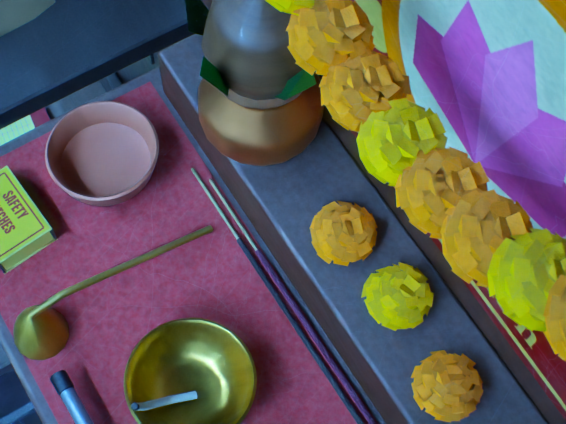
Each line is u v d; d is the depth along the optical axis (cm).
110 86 113.9
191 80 52.8
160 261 52.6
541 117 32.1
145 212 53.9
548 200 34.5
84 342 50.4
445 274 47.6
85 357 50.0
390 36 39.5
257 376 49.9
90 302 51.4
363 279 47.8
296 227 49.0
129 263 50.1
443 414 43.6
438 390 43.5
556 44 29.2
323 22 31.0
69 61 66.8
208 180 54.9
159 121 56.6
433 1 34.8
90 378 49.5
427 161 29.5
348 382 49.7
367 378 47.5
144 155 55.1
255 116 45.6
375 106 30.8
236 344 48.3
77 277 52.0
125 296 51.6
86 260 52.5
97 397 49.1
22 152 55.4
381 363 45.9
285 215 49.3
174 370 49.6
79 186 54.2
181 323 48.6
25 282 51.8
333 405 49.3
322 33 31.0
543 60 30.3
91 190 54.1
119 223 53.6
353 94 30.8
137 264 50.4
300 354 50.5
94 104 54.6
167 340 49.0
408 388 45.4
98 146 55.4
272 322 51.3
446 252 28.7
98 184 54.3
